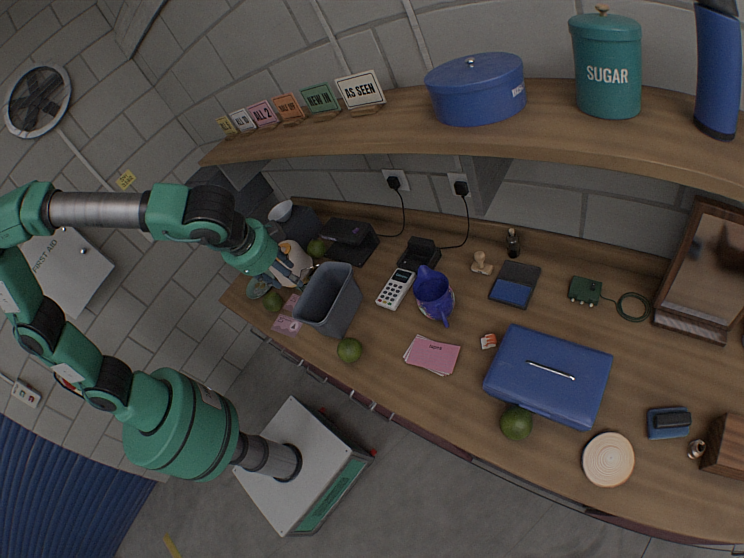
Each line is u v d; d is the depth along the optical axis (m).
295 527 1.189
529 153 0.395
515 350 0.651
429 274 0.839
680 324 0.557
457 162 0.809
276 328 1.096
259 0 0.643
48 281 1.052
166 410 0.800
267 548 1.392
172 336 1.798
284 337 1.056
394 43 0.612
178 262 1.734
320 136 0.682
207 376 2.056
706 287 0.462
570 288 0.736
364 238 1.164
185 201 0.442
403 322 0.912
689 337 0.544
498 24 0.462
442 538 1.183
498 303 0.828
